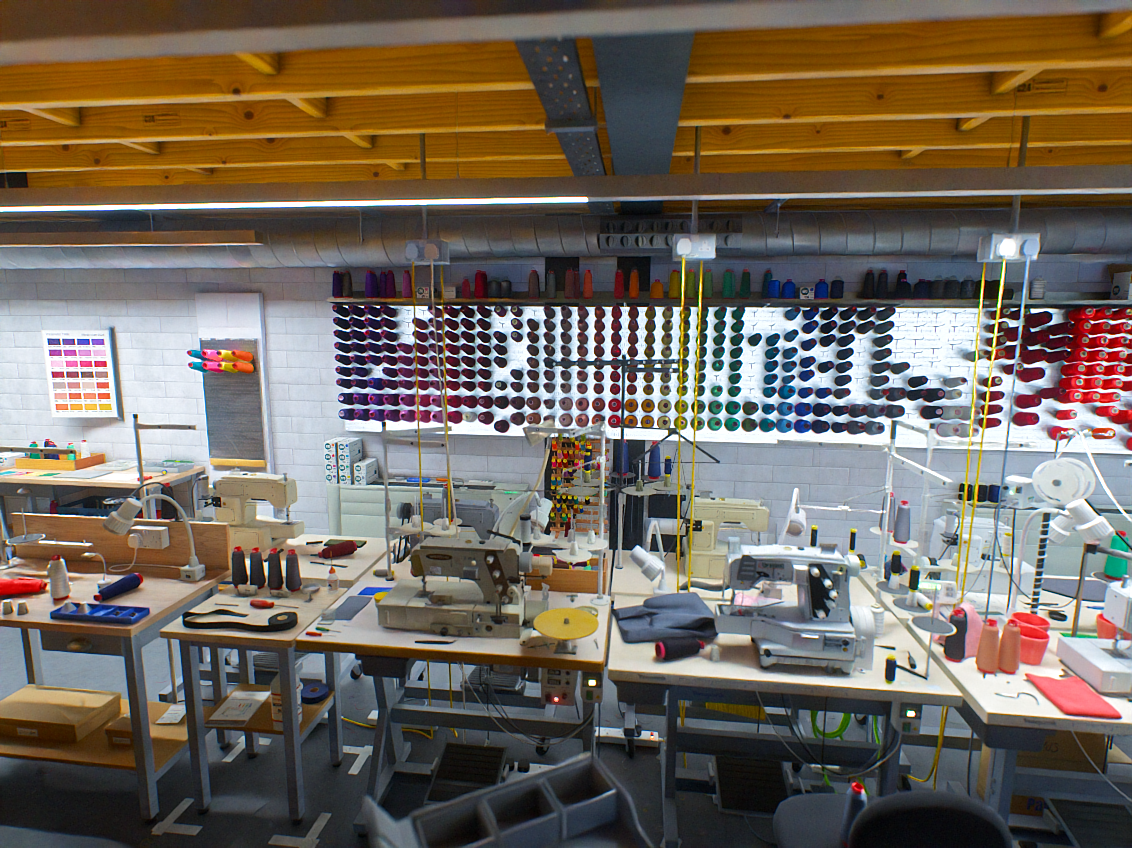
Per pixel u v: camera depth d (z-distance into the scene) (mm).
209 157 2616
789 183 1884
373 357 3872
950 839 1316
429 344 3787
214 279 4097
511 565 2149
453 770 2399
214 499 2947
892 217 3226
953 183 1829
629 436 3895
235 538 2950
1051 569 3533
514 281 3857
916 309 3576
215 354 3999
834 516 3835
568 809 1056
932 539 2670
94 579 2533
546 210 3720
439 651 2054
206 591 2572
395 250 3538
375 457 4150
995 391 3469
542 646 2083
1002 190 1818
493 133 2458
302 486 4249
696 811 2385
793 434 3769
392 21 825
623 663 2010
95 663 3382
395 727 2502
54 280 4241
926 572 2335
